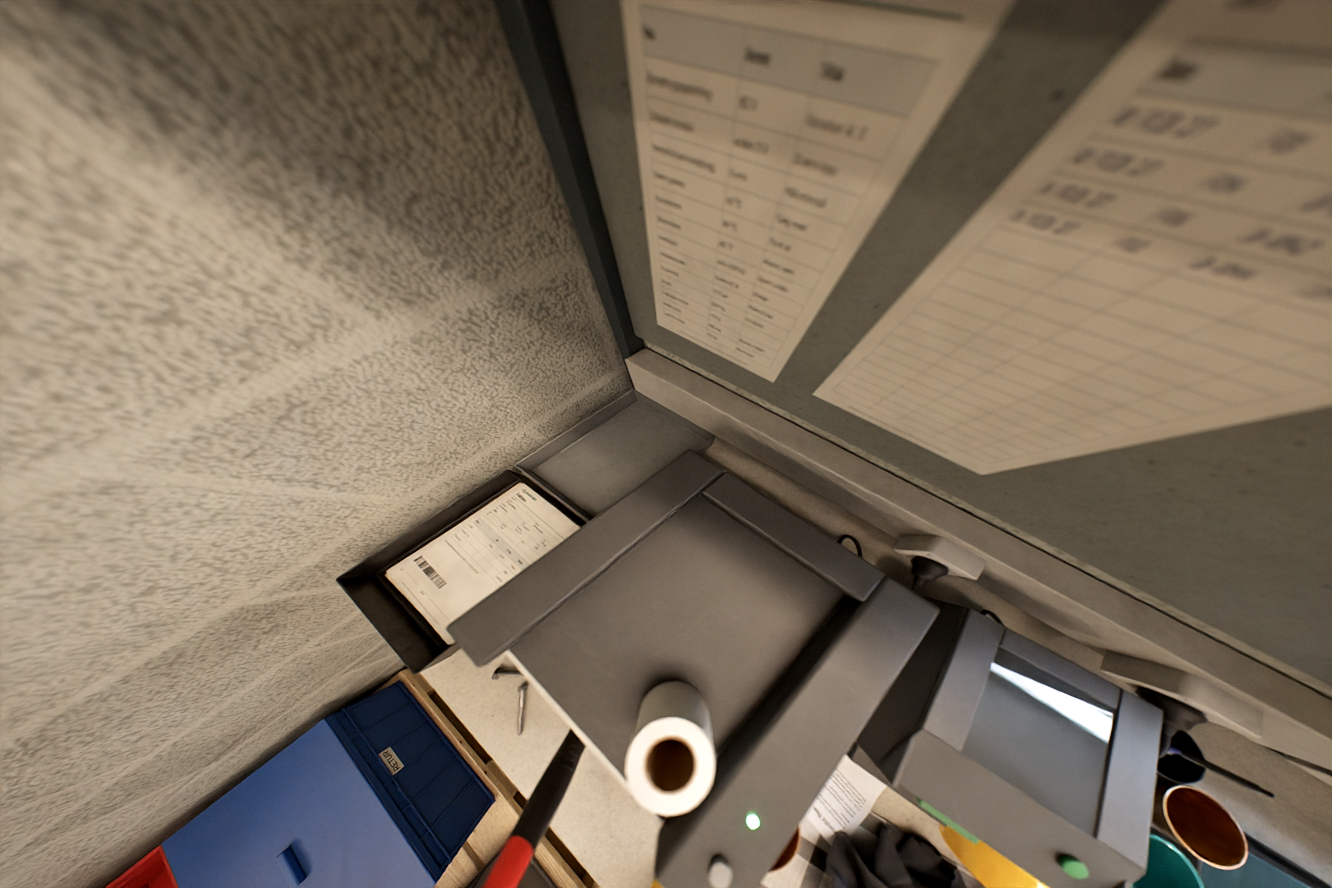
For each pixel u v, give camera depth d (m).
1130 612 0.309
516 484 0.547
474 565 0.475
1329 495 0.152
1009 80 0.108
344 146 0.180
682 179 0.209
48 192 0.137
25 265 0.145
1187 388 0.149
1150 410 0.165
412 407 0.335
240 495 0.283
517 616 0.262
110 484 0.219
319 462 0.311
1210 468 0.171
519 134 0.229
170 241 0.165
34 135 0.127
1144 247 0.121
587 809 0.351
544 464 0.568
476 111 0.206
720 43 0.143
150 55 0.130
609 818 0.348
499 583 0.463
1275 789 0.368
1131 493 0.210
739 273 0.247
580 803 0.353
